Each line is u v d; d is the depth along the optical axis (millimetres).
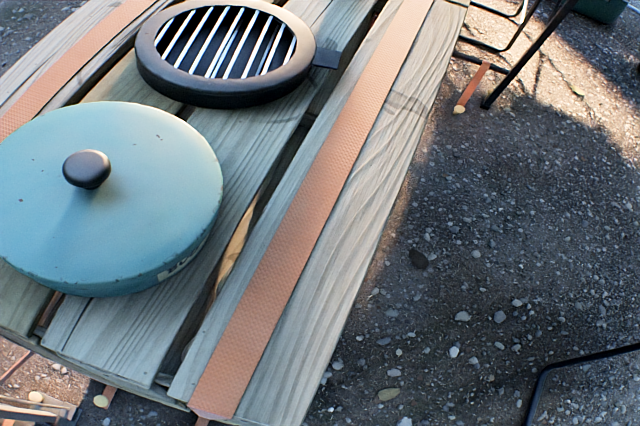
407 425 1243
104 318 299
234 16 441
